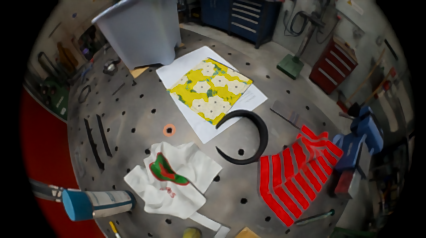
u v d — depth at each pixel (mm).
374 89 763
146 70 482
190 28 2166
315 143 323
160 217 260
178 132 366
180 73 462
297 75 1512
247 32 1676
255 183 305
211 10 1702
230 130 368
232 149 345
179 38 511
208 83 435
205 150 345
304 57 1723
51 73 655
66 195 66
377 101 798
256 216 265
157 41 360
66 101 948
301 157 251
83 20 748
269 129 368
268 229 243
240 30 1731
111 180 293
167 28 354
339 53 875
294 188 287
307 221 221
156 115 390
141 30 301
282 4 1218
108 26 235
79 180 266
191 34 595
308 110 395
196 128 371
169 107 401
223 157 322
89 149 331
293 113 383
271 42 1945
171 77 455
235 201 286
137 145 348
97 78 500
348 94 1370
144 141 354
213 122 375
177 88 429
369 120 171
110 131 365
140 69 483
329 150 318
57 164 459
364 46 597
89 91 462
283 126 371
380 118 817
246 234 232
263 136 313
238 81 439
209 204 284
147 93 428
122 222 233
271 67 1639
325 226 207
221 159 334
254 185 303
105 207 149
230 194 295
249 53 1761
